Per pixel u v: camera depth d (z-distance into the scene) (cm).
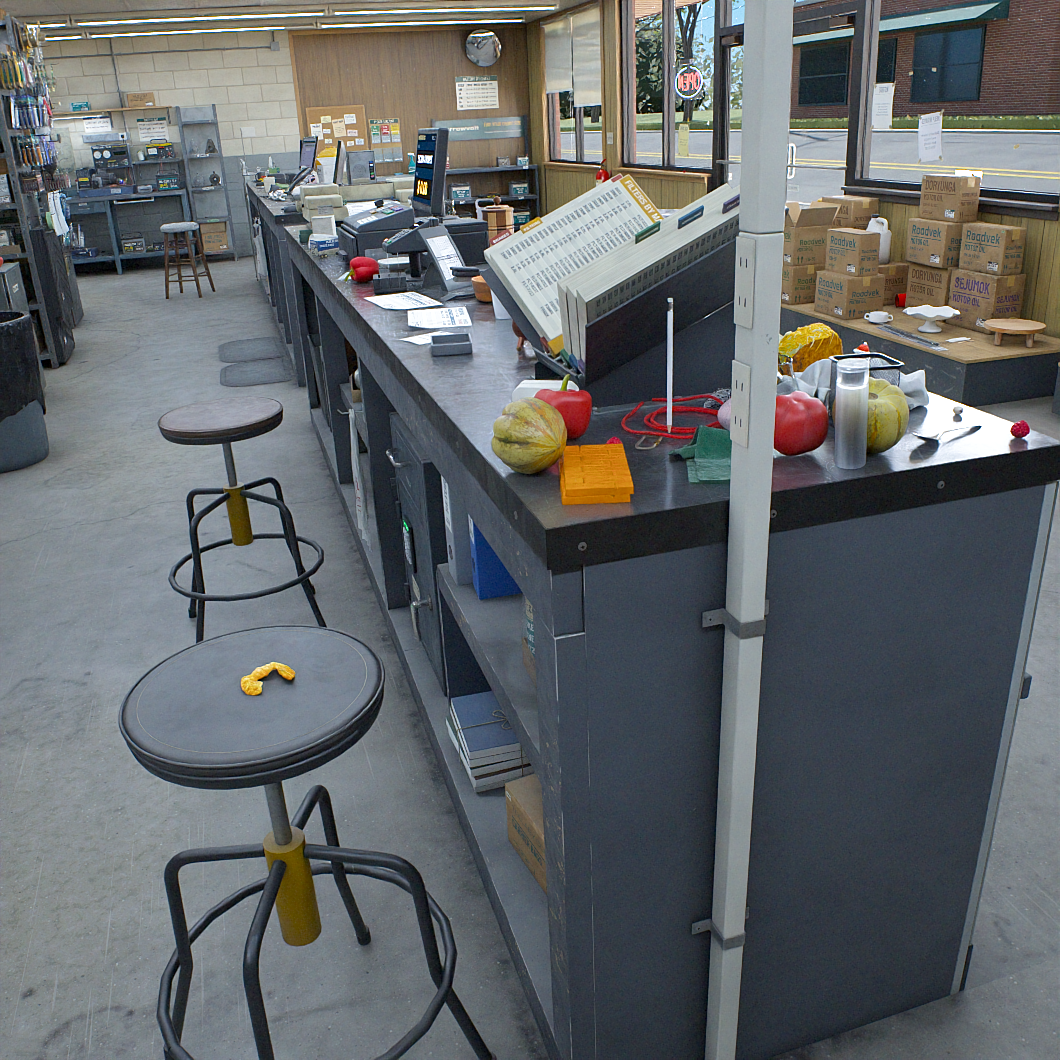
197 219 1184.0
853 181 660.3
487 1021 164.1
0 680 277.4
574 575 110.2
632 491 112.1
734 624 114.5
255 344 702.1
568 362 152.5
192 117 1161.8
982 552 127.3
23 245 649.3
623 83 995.6
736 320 102.2
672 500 112.2
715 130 830.0
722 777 125.2
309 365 490.6
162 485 428.8
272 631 141.7
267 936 184.0
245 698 124.6
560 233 164.9
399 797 221.4
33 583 338.8
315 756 116.7
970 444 125.6
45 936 185.5
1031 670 256.8
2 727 254.6
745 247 97.9
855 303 565.9
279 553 353.1
